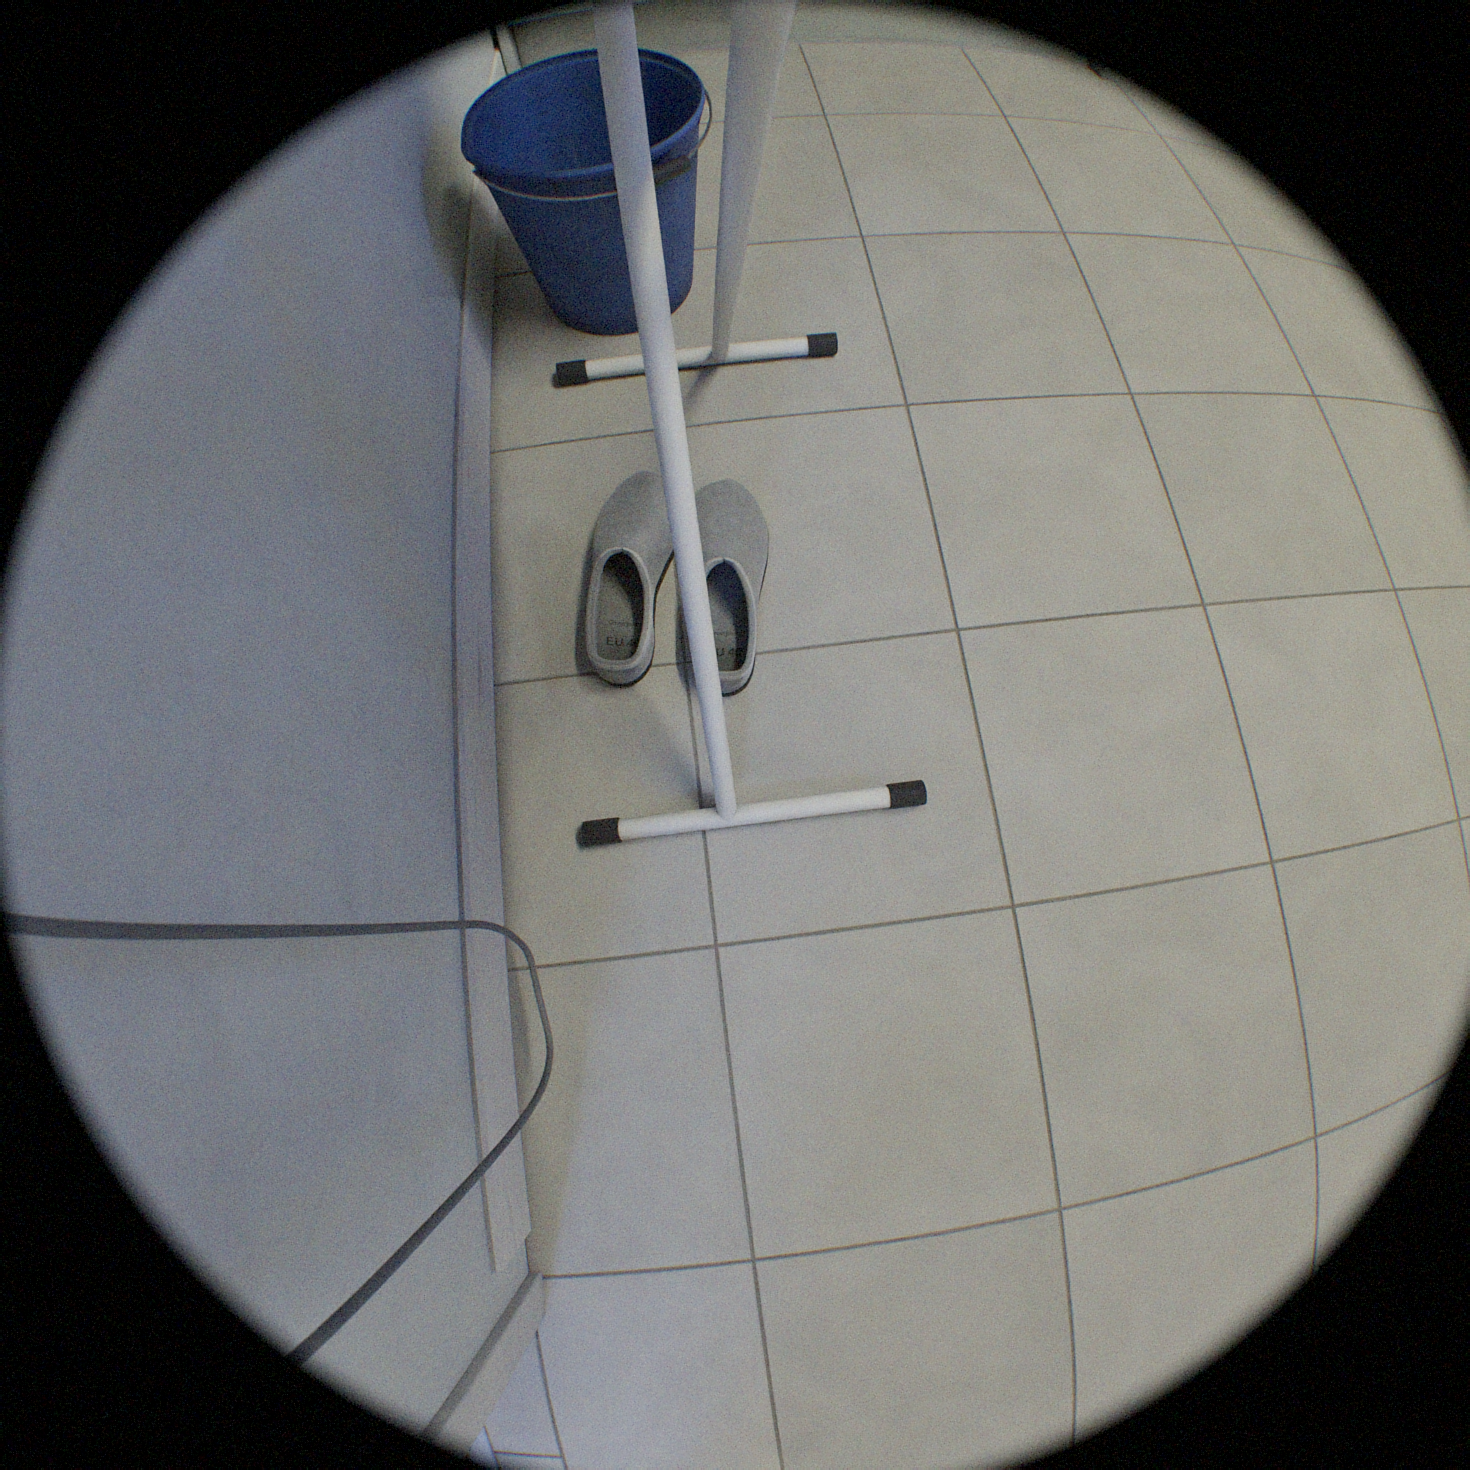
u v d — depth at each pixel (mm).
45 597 234
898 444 854
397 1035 489
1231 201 985
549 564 819
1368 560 820
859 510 833
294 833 404
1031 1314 628
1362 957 705
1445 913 713
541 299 916
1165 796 750
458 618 703
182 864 307
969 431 859
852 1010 702
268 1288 293
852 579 812
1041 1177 661
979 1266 641
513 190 667
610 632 783
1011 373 881
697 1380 616
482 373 844
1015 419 864
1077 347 893
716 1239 651
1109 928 718
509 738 770
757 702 778
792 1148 671
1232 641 793
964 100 1029
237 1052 323
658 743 768
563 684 784
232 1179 295
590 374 862
